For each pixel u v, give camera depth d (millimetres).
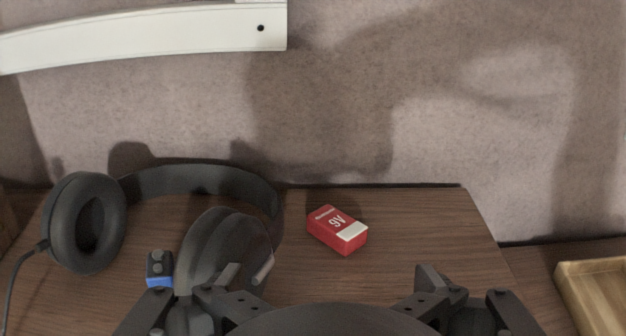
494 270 328
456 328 164
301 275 322
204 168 392
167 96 376
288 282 315
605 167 448
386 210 393
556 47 366
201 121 392
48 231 263
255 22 320
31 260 310
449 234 366
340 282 317
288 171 427
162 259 263
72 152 398
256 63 366
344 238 332
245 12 315
